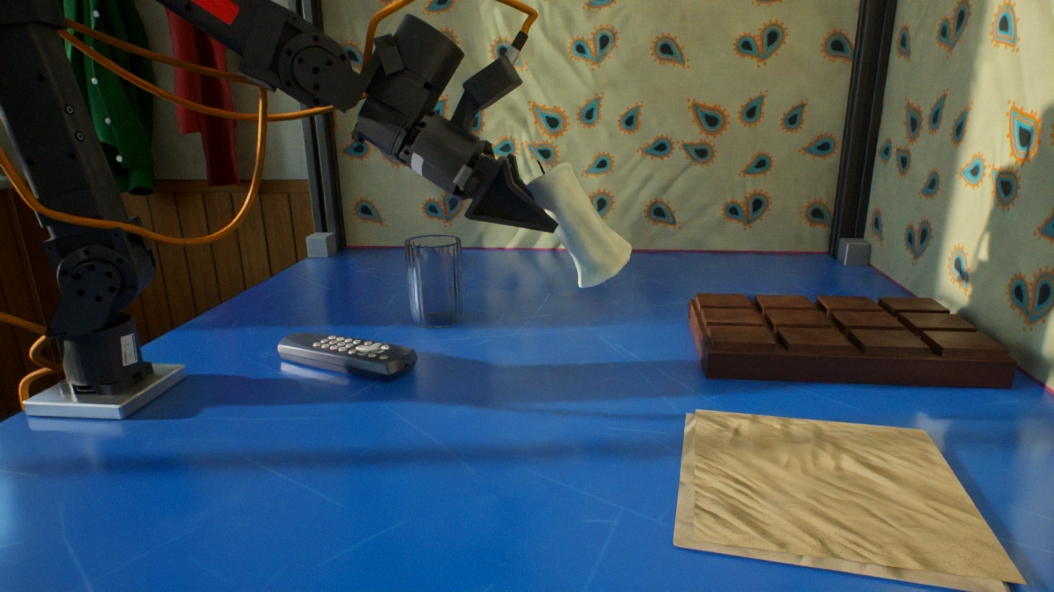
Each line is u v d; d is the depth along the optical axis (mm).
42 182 535
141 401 595
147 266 602
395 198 1168
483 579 381
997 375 607
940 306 725
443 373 661
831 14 1003
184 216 2074
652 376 648
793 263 1057
